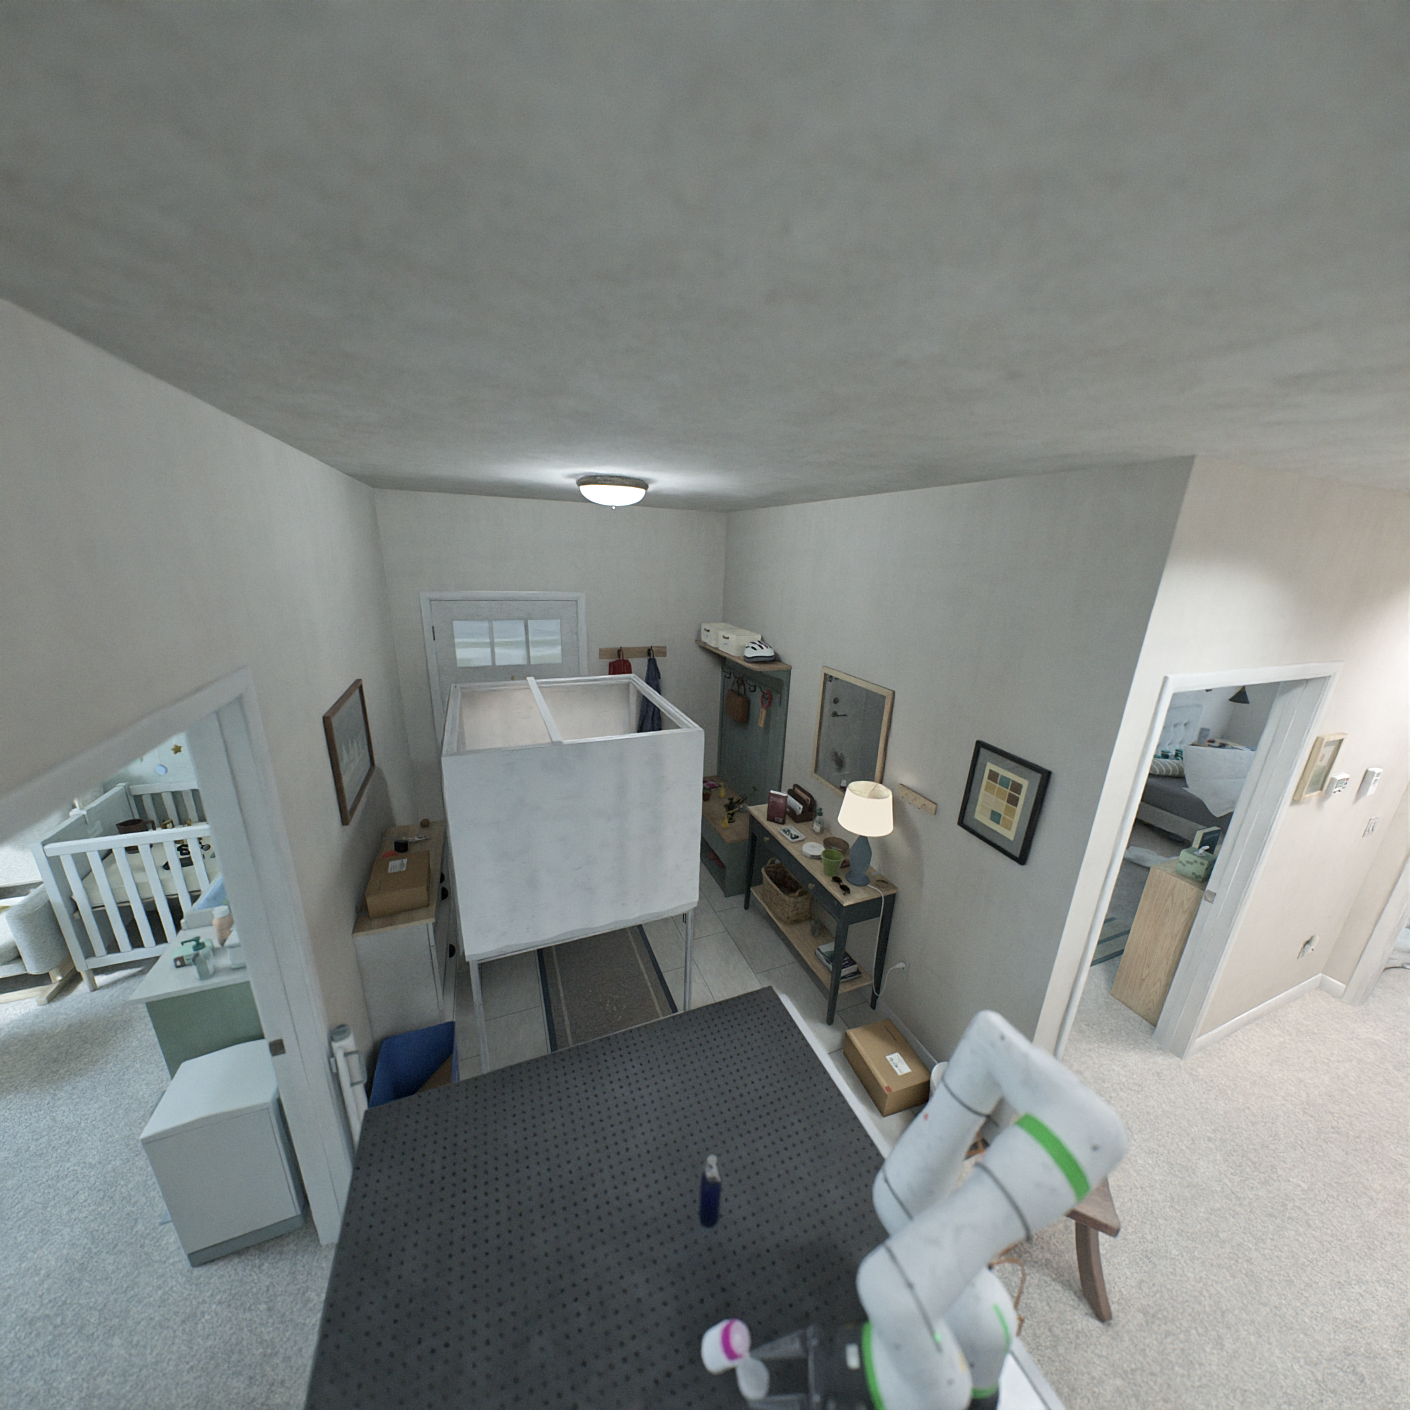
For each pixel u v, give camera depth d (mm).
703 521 4250
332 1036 1722
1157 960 2915
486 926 2079
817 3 307
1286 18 305
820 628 3220
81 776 803
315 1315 1739
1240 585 1749
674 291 655
